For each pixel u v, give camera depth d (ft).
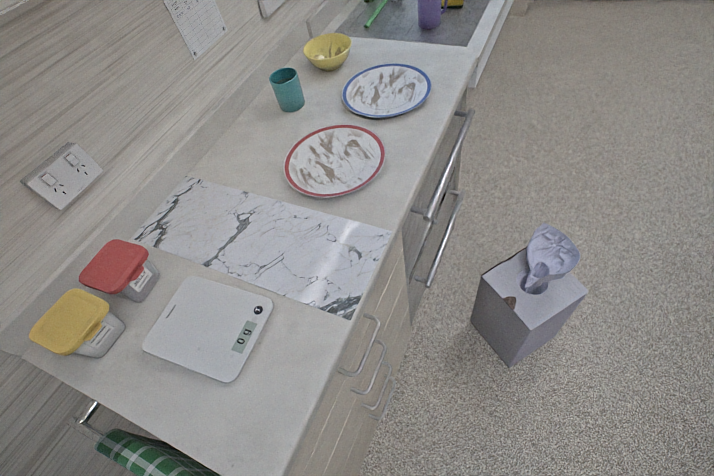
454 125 4.152
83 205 2.639
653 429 4.244
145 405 2.177
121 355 2.382
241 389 2.154
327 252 2.617
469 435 4.445
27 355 2.478
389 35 4.314
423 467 4.324
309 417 2.033
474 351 4.996
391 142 3.177
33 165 2.319
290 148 3.211
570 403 4.492
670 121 6.855
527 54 8.650
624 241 5.613
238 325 2.325
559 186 6.363
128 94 2.727
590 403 4.465
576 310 5.120
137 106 2.809
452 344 5.090
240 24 3.505
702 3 8.764
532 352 4.886
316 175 3.052
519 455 4.265
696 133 6.610
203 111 3.375
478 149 7.123
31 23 2.155
